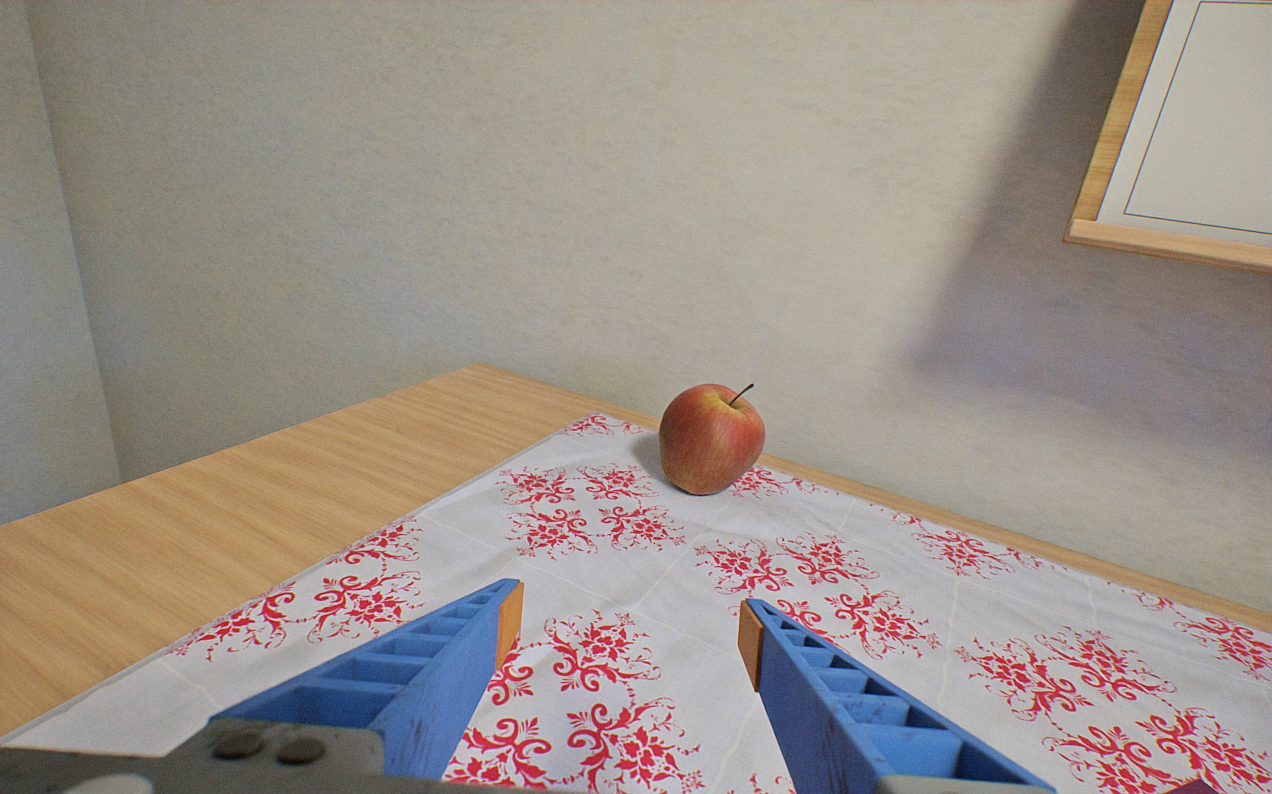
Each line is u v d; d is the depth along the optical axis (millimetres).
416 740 84
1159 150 287
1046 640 309
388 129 570
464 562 311
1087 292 369
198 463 364
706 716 244
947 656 290
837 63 394
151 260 800
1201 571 382
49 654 236
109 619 254
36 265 848
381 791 51
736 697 254
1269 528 361
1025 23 348
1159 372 364
